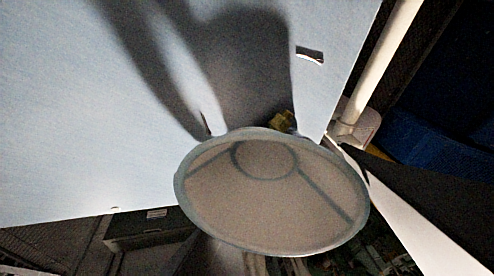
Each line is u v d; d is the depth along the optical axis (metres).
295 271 3.051
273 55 0.180
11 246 1.615
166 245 1.557
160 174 0.252
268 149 0.104
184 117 0.204
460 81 1.058
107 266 1.374
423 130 1.166
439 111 1.163
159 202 0.292
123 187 0.254
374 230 1.666
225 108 0.207
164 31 0.150
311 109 0.233
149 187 0.265
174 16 0.145
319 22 0.169
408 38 1.114
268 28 0.164
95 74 0.159
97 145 0.204
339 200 0.078
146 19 0.142
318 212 0.086
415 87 1.299
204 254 0.072
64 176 0.222
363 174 0.062
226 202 0.088
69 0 0.127
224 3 0.146
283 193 0.103
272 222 0.089
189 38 0.156
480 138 0.930
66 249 1.820
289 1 0.154
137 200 0.278
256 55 0.177
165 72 0.170
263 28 0.163
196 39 0.158
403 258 1.489
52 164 0.208
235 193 0.096
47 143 0.190
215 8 0.147
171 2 0.139
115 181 0.244
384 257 1.536
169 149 0.228
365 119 1.008
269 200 0.100
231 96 0.199
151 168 0.242
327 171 0.079
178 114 0.200
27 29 0.132
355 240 1.876
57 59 0.147
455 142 1.048
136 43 0.151
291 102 0.220
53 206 0.250
